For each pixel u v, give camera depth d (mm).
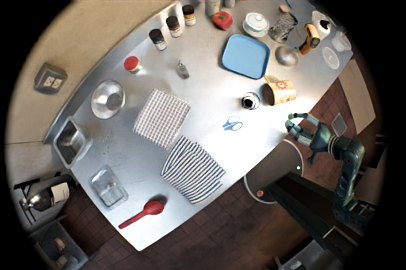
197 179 645
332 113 1438
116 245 1679
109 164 671
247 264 1601
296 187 994
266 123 624
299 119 614
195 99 634
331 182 1486
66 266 1509
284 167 1266
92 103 601
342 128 1435
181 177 647
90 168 679
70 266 1497
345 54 563
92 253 1727
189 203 661
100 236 1687
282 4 571
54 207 1318
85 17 314
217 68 621
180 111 579
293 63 570
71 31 318
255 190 1292
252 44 602
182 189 650
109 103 654
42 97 420
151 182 664
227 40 610
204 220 1589
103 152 669
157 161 657
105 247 1696
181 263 1642
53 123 575
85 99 657
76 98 595
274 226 1554
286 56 560
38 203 608
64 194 852
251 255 1590
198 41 617
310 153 1486
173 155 649
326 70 586
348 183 359
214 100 630
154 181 663
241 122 623
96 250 1714
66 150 627
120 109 608
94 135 667
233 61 613
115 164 669
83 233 1708
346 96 1398
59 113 570
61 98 527
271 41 597
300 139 456
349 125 1426
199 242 1609
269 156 1270
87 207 1668
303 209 748
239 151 637
